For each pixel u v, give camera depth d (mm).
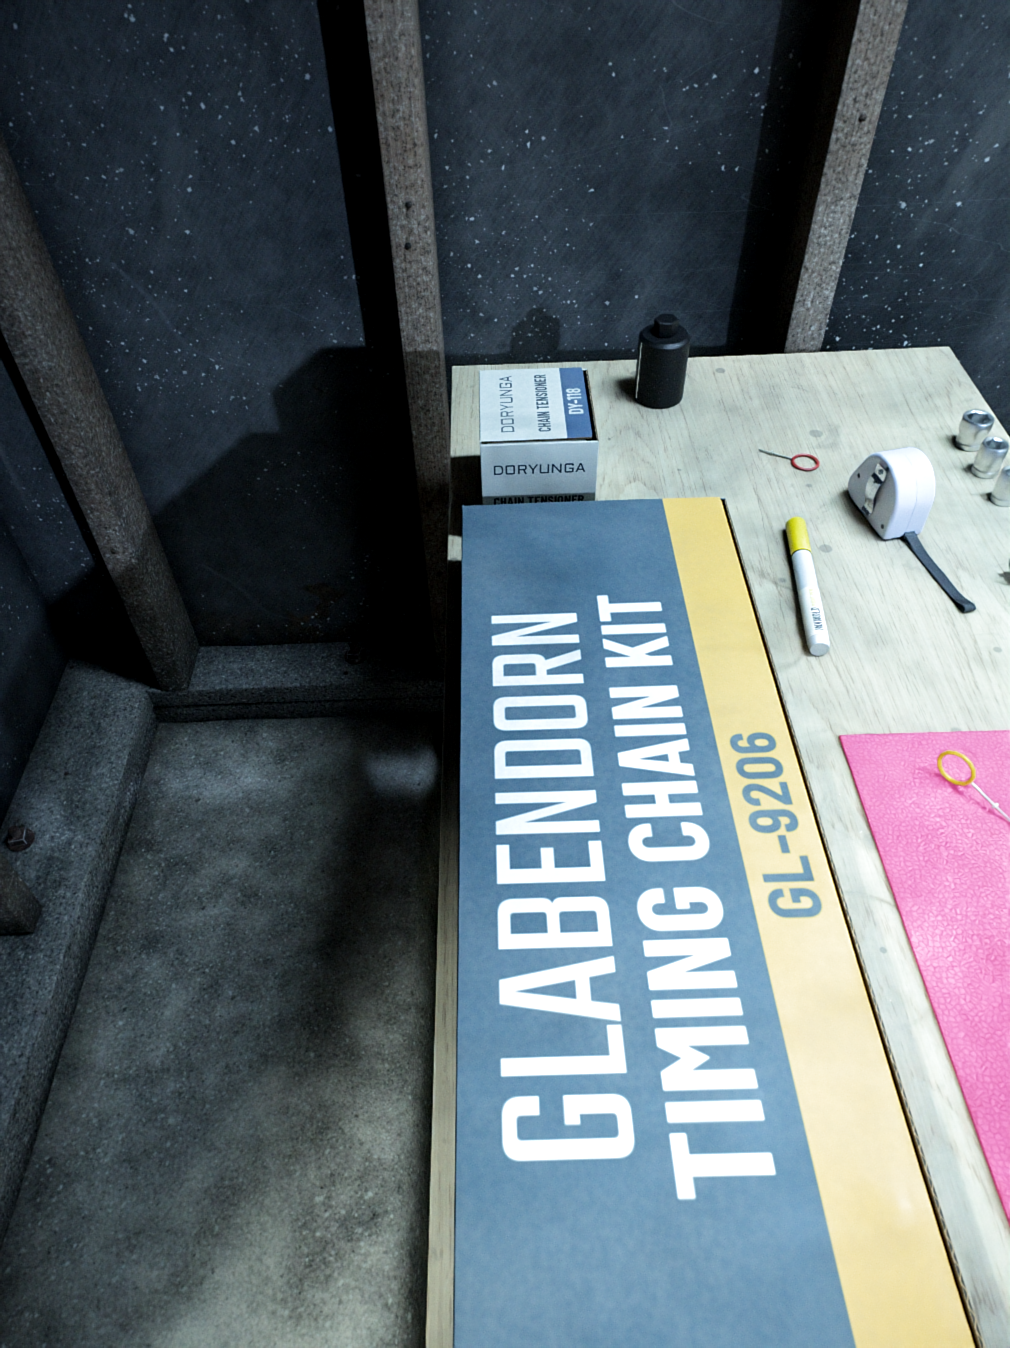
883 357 956
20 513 1265
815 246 938
